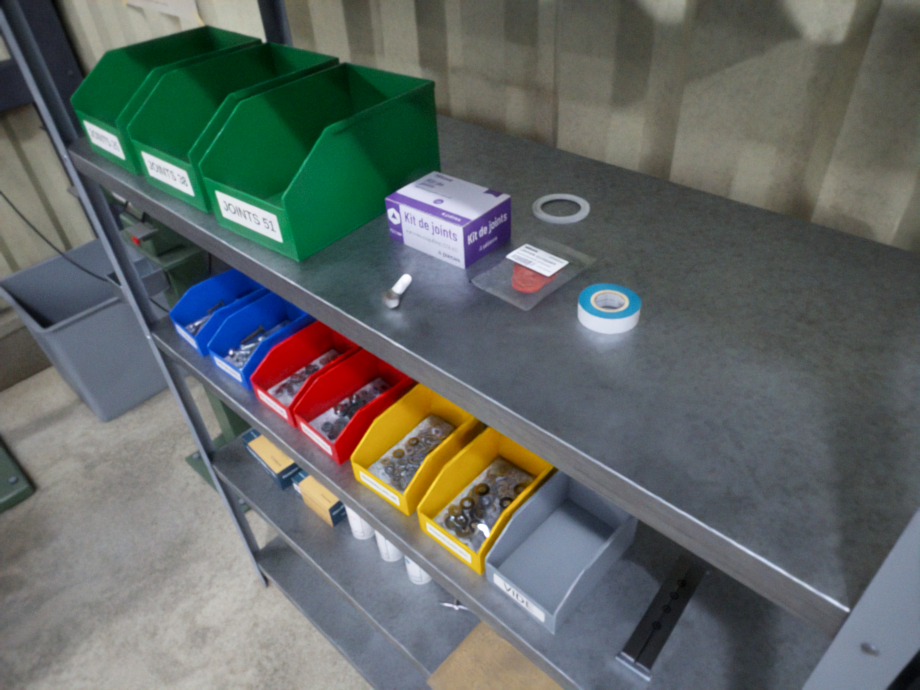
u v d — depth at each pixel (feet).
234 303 3.798
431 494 2.758
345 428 3.042
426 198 2.287
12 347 8.094
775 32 2.501
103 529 6.509
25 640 5.657
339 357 3.365
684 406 1.676
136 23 6.173
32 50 3.090
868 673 1.274
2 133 7.433
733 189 2.916
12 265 8.104
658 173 3.276
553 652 2.388
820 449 1.545
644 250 2.256
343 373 3.362
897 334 1.846
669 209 2.467
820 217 2.710
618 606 2.509
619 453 1.569
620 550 2.622
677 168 3.045
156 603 5.858
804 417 1.625
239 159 2.522
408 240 2.351
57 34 7.114
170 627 5.675
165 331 4.034
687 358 1.817
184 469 7.056
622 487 1.532
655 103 3.098
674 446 1.576
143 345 7.564
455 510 2.838
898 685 2.994
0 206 7.813
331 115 2.791
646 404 1.689
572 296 2.072
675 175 3.070
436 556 2.720
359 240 2.416
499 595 2.571
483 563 2.613
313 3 4.431
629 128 3.204
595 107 3.181
